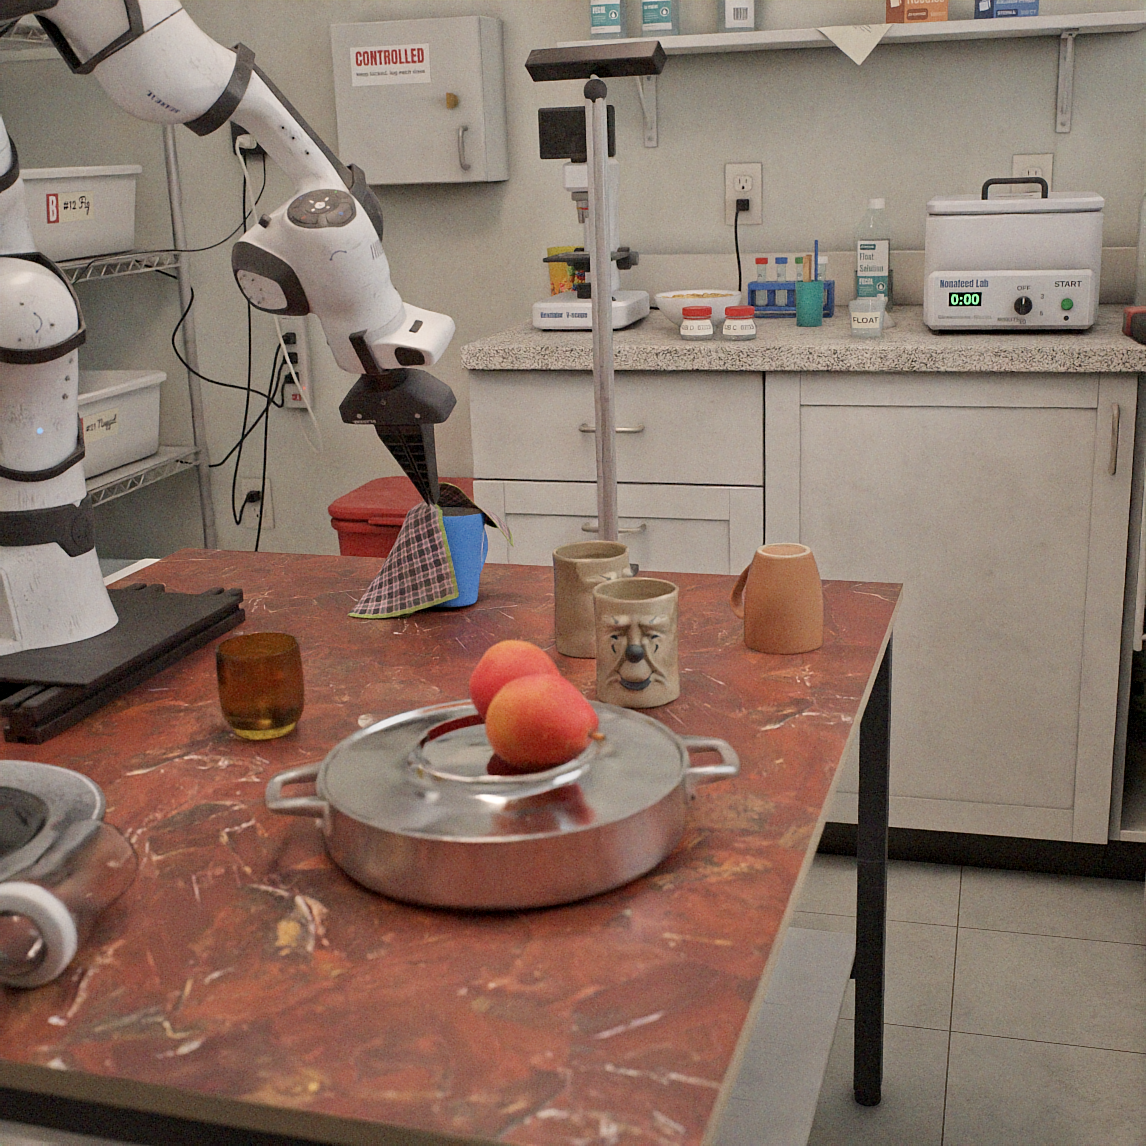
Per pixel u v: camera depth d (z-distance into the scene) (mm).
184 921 1091
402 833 1076
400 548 1788
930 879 2604
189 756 1391
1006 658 2447
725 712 1451
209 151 3211
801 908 2522
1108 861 2576
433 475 1742
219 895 1128
